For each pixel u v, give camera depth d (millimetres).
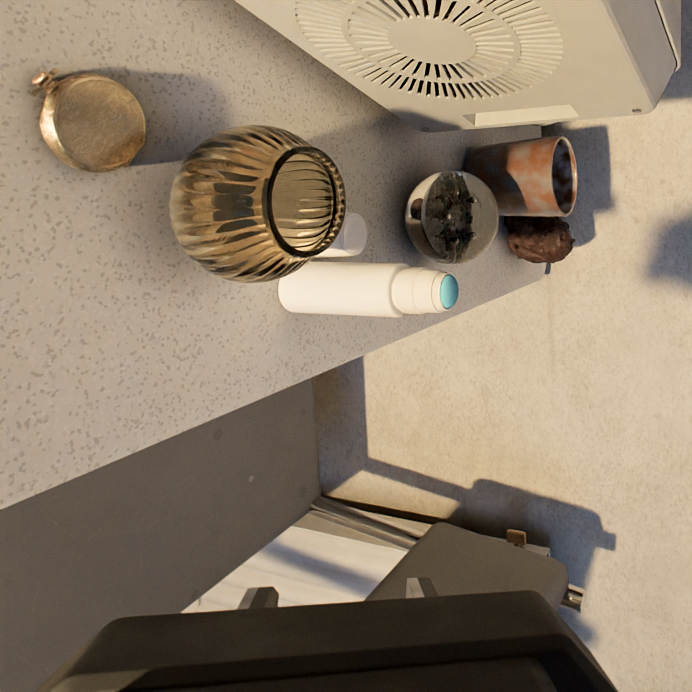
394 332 495
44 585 491
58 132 263
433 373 907
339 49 386
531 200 584
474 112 461
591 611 808
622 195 802
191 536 612
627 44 358
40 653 486
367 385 952
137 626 123
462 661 119
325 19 352
